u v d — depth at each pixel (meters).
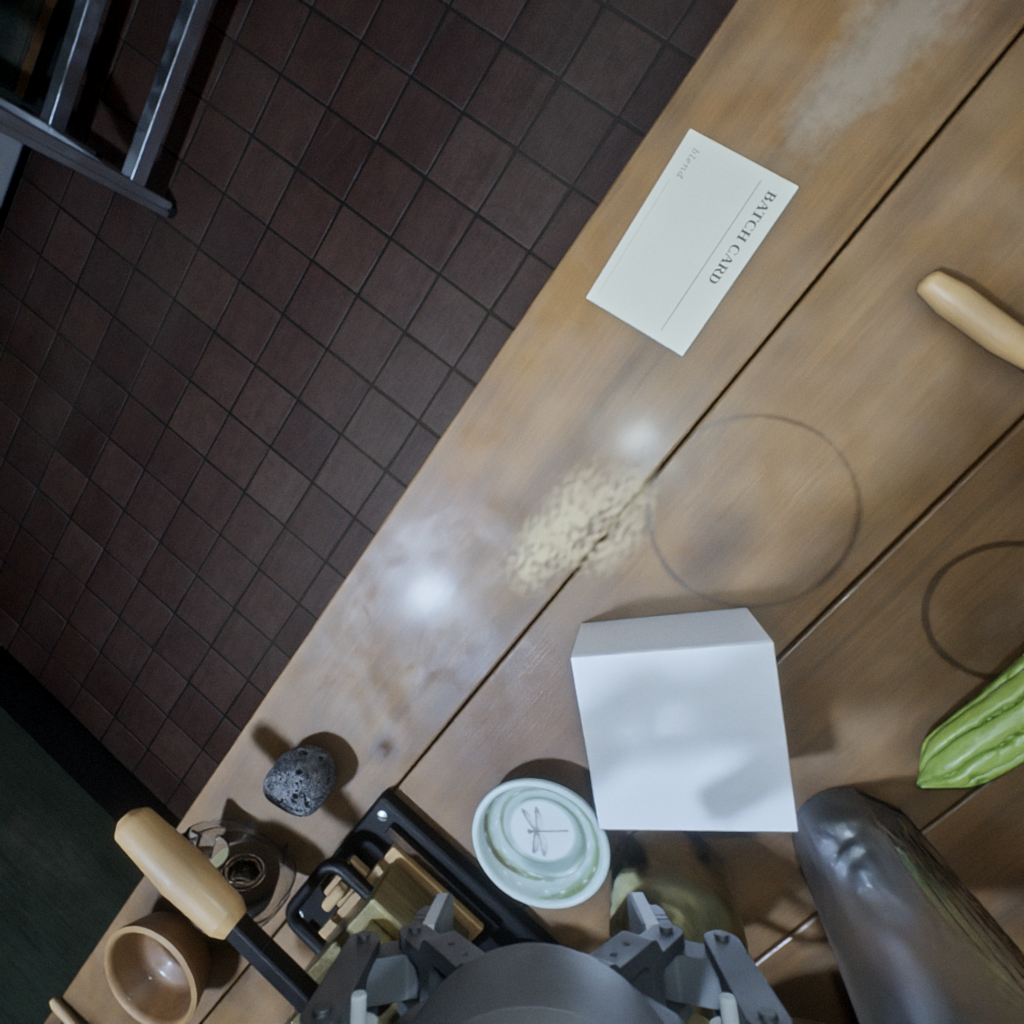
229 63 1.288
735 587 0.323
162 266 1.414
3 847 1.360
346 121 1.235
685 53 1.044
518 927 0.378
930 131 0.269
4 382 1.612
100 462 1.560
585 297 0.322
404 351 1.273
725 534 0.320
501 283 1.193
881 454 0.294
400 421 1.300
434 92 1.176
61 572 1.660
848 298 0.288
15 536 1.691
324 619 0.401
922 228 0.275
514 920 0.379
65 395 1.559
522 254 1.173
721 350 0.307
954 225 0.272
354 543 1.379
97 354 1.511
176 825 1.652
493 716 0.376
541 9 1.097
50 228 1.493
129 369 1.488
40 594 1.696
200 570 1.520
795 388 0.300
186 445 1.473
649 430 0.323
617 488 0.333
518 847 0.376
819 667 0.317
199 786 1.632
